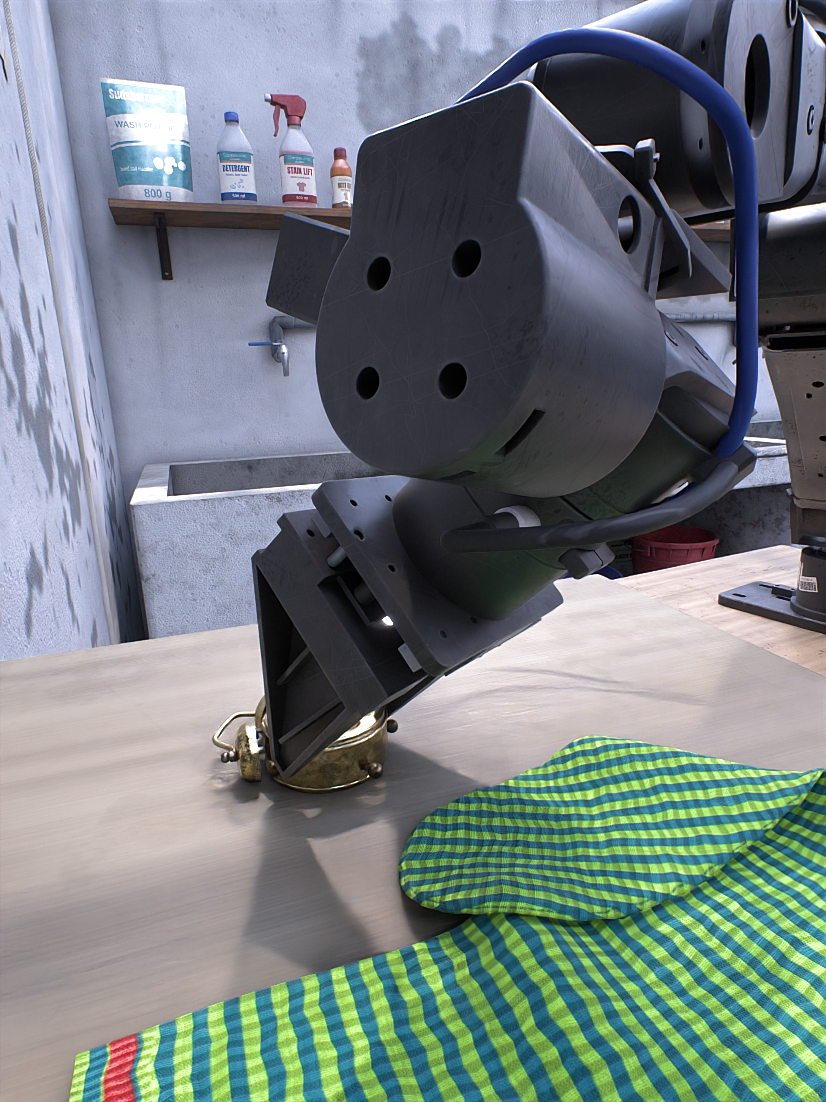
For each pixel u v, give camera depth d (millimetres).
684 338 208
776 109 200
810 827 240
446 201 129
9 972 202
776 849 235
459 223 127
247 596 1248
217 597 1230
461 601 225
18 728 345
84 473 737
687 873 220
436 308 130
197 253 1652
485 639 225
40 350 871
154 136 1473
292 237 231
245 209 1510
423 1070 164
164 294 1649
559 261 119
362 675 214
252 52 1593
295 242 230
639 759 272
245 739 281
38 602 696
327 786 278
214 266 1670
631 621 458
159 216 1500
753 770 258
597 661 398
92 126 1526
